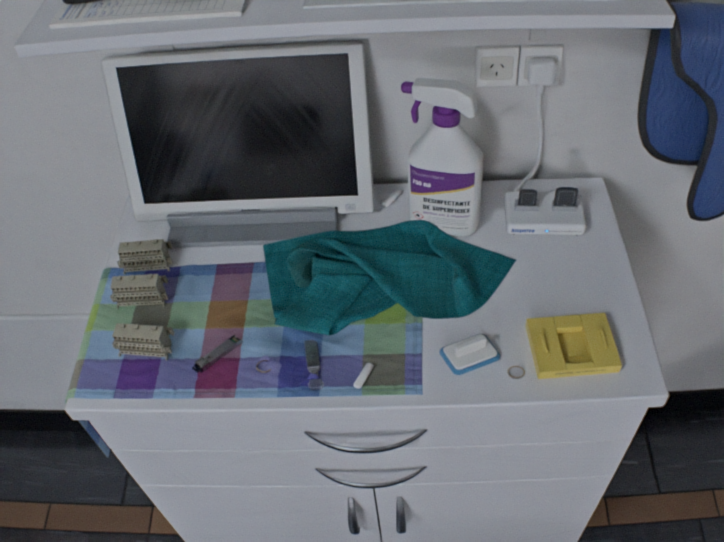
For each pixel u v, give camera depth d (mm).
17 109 1117
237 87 1046
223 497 1198
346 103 1057
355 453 991
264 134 1083
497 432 1013
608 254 1090
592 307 1025
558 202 1107
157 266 1105
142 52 1043
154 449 1061
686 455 1771
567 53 1044
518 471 1116
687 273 1428
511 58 1042
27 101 1106
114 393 966
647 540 1629
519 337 998
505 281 1066
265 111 1065
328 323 1009
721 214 1151
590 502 1224
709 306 1512
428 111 1129
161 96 1054
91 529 1715
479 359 962
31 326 1547
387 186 1214
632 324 1001
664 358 1665
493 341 996
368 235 1140
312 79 1039
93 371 991
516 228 1109
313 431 1009
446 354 971
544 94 1102
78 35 805
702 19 888
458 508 1232
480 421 987
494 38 1027
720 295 1483
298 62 1026
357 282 1055
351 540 1358
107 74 1037
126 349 1002
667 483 1724
